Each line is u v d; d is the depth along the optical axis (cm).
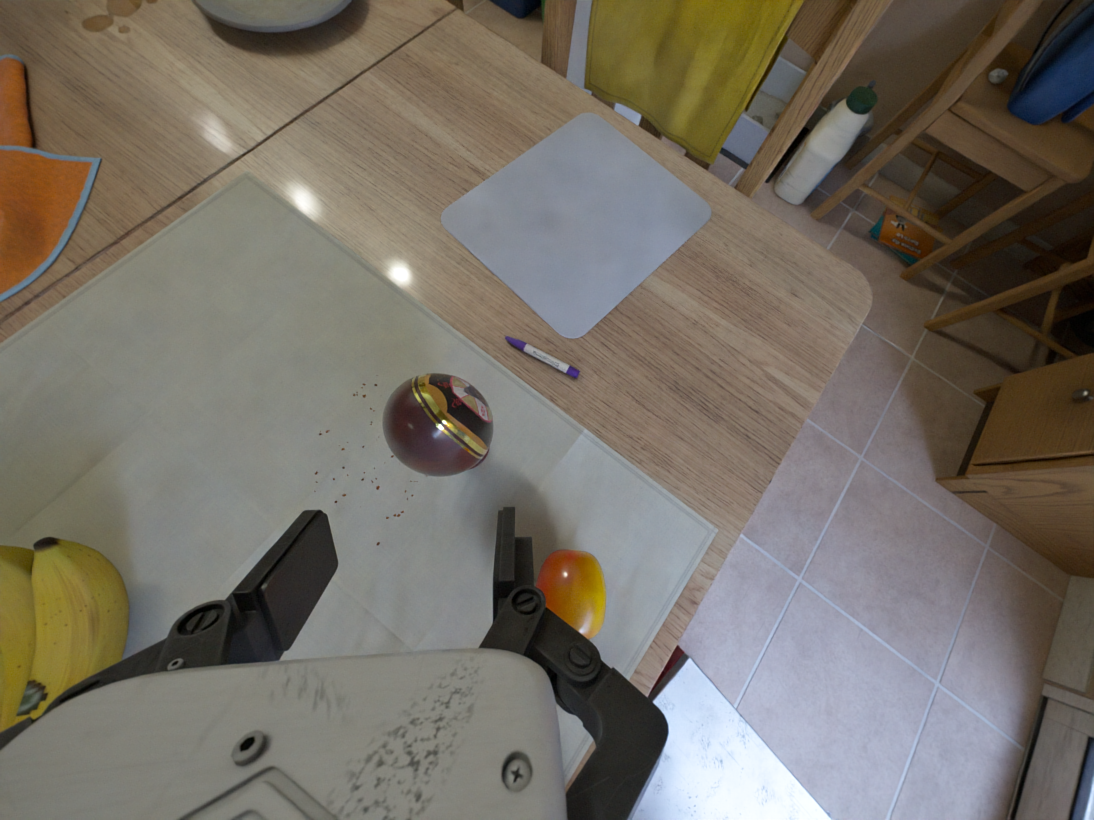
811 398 38.8
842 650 102.6
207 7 43.5
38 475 30.7
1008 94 100.5
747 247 43.3
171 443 32.3
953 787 96.0
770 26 37.0
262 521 31.2
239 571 30.1
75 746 6.0
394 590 30.7
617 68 48.8
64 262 35.9
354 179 41.2
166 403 33.1
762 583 105.5
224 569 30.1
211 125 41.5
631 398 37.1
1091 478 86.1
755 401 38.1
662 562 33.1
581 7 92.0
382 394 35.0
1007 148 99.0
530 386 36.5
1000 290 141.3
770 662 100.3
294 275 37.4
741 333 40.1
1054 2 101.3
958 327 135.1
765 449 36.8
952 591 109.5
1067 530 101.4
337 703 6.8
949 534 114.0
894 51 125.5
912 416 123.8
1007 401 110.0
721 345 39.5
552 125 45.7
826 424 120.4
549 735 6.8
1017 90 96.9
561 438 35.3
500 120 45.2
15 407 32.0
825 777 94.2
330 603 30.1
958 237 120.1
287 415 33.7
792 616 103.8
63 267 35.7
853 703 99.3
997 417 109.4
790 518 111.2
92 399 32.7
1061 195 127.3
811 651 101.8
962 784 96.4
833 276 43.2
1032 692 103.8
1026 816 93.3
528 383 36.6
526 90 46.9
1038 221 118.9
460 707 6.9
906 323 133.6
